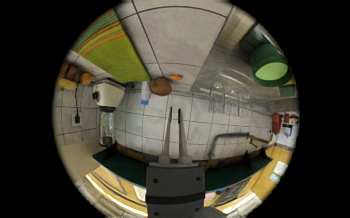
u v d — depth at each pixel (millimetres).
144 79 256
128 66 158
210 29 51
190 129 457
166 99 460
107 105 271
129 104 468
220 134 451
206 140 455
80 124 185
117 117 472
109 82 235
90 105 272
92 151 292
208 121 454
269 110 291
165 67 195
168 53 131
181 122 130
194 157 457
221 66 142
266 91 128
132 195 497
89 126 267
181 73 224
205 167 467
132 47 92
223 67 143
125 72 193
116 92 304
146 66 188
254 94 206
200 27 53
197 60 143
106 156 336
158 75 253
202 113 454
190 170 70
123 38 59
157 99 462
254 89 171
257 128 437
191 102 456
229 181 265
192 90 377
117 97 326
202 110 454
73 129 126
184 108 457
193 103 456
